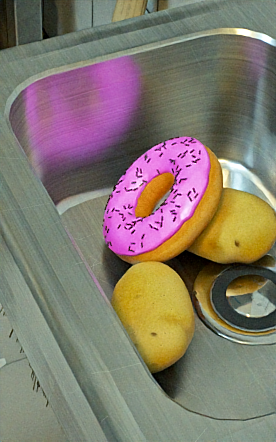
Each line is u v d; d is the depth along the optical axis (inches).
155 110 33.22
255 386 29.23
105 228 31.68
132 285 29.18
